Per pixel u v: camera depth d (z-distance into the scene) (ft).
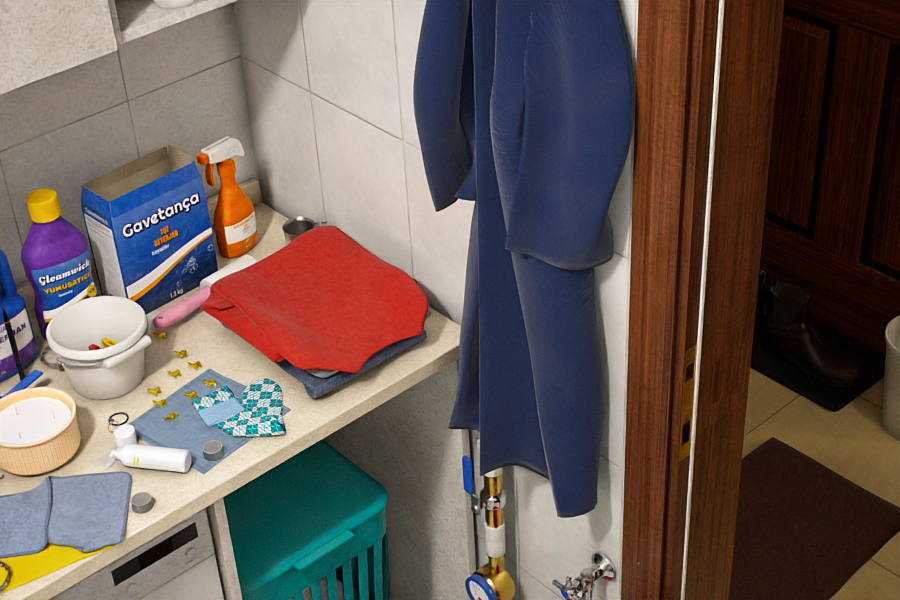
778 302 12.184
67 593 6.949
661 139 6.208
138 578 7.234
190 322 8.237
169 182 8.063
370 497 8.495
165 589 7.419
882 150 11.439
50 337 7.561
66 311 7.764
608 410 7.438
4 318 7.610
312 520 8.349
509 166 6.602
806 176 12.120
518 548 8.757
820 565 10.479
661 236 6.478
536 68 6.331
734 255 6.717
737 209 6.566
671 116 6.102
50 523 6.849
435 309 8.294
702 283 6.611
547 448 7.472
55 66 6.747
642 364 6.992
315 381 7.582
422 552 9.540
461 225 7.726
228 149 8.413
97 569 6.814
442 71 6.457
